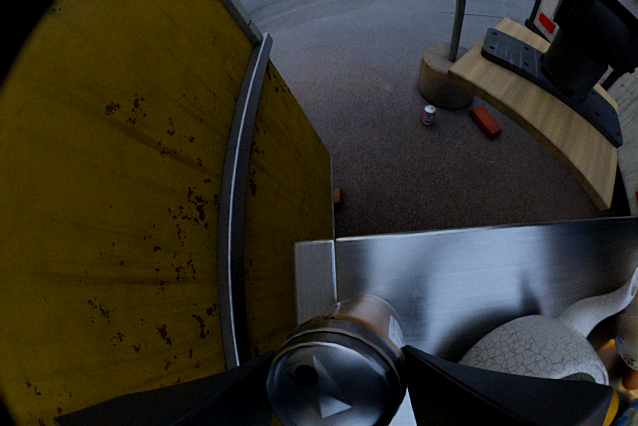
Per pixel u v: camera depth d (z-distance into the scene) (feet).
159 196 0.527
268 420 0.203
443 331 0.483
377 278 0.533
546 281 0.432
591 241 0.399
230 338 0.746
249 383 0.184
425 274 0.510
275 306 1.200
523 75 0.436
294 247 0.588
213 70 0.688
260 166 1.139
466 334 0.469
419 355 0.231
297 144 1.677
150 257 0.489
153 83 0.415
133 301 0.409
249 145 0.926
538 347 0.261
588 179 0.375
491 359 0.316
